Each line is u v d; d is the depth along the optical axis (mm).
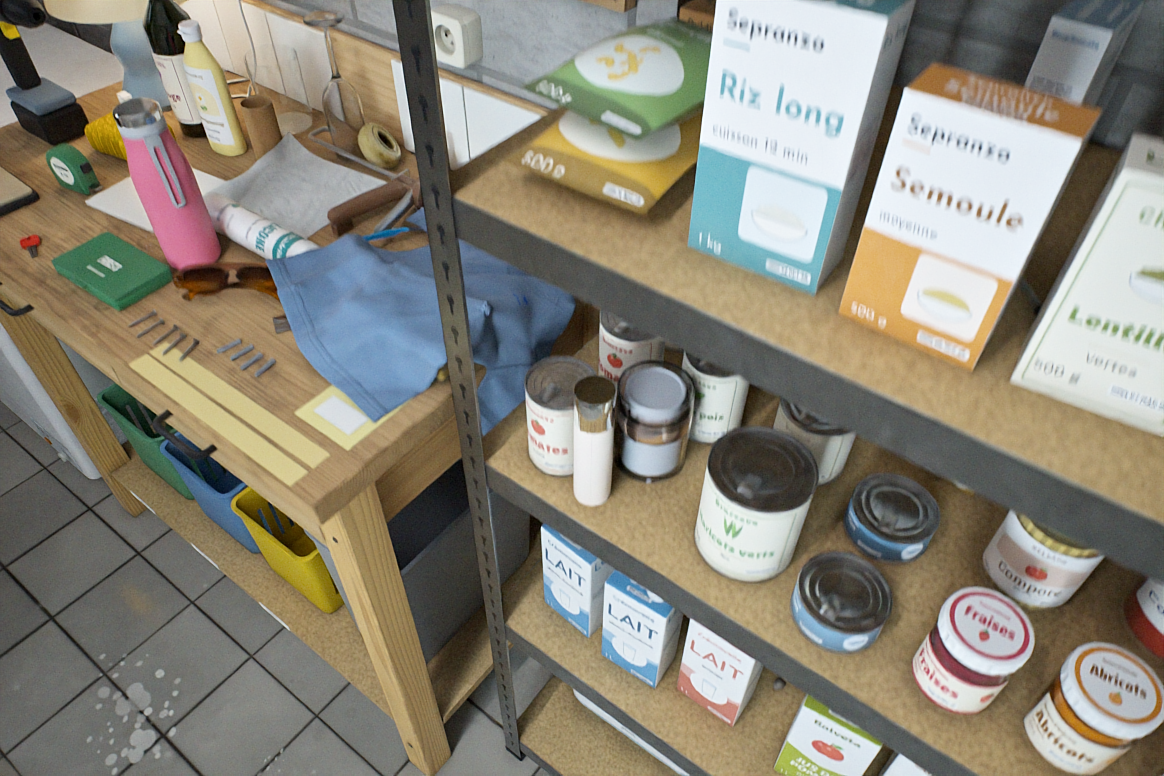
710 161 559
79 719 1565
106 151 1306
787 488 741
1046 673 740
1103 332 467
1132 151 424
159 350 1000
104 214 1205
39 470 1988
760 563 779
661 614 968
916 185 476
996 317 493
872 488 840
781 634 765
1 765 1505
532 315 1035
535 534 1676
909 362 530
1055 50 609
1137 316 451
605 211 649
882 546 804
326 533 981
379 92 1304
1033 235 452
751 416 958
